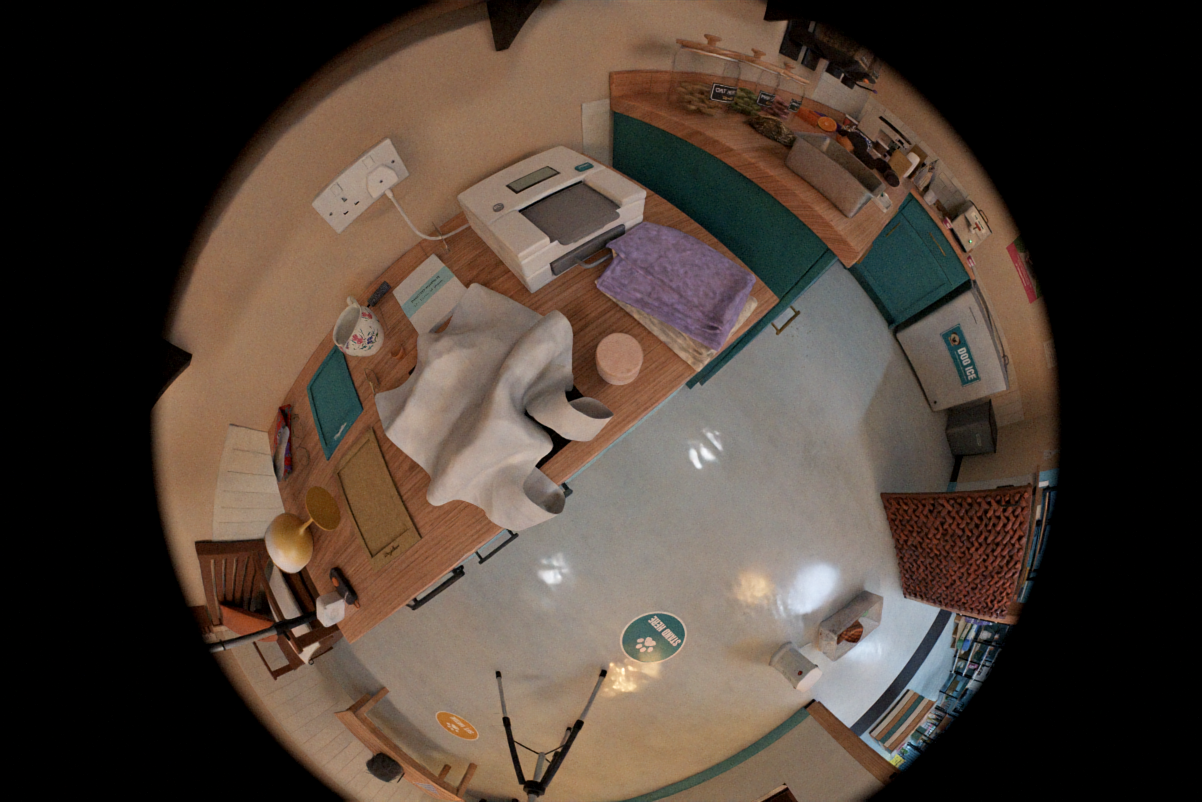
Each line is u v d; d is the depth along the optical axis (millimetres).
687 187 433
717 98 240
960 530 453
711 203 423
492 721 851
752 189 327
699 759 783
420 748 720
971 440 823
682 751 810
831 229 258
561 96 278
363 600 294
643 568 1022
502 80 191
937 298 708
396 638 924
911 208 523
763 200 329
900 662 784
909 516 816
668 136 347
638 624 980
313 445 335
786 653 876
